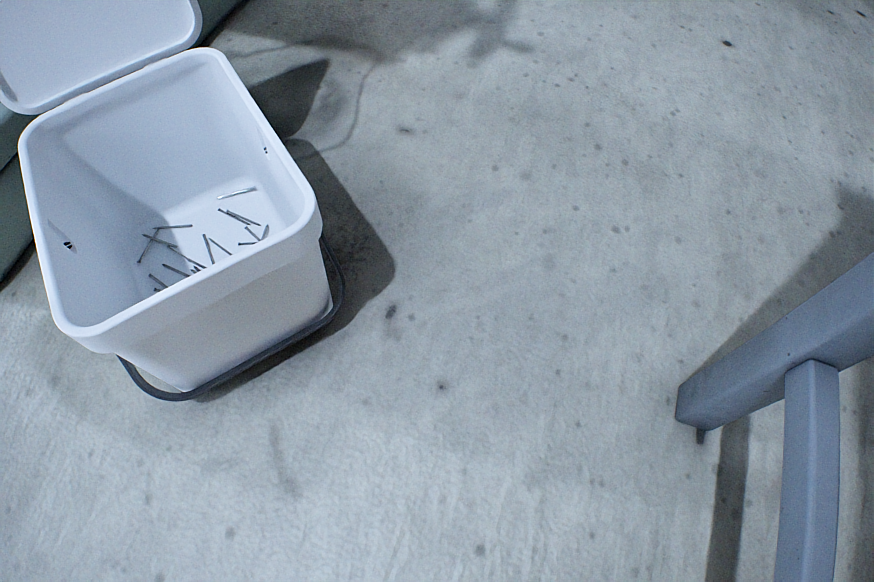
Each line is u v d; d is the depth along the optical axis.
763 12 0.835
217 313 0.369
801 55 0.776
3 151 0.464
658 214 0.591
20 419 0.448
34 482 0.420
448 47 0.731
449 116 0.659
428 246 0.559
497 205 0.589
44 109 0.394
